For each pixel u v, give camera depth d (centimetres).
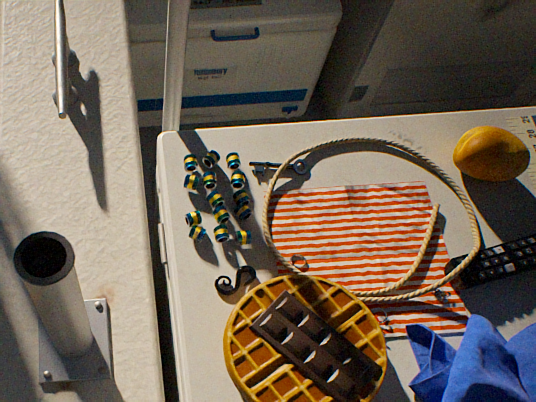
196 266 66.6
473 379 56.7
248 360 58.0
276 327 58.5
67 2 92.2
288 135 73.8
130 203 77.2
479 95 167.0
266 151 72.9
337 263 66.3
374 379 57.1
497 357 58.9
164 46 150.3
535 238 65.4
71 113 83.3
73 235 75.3
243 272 66.2
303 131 74.0
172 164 72.3
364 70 154.1
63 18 83.7
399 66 153.7
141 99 168.1
